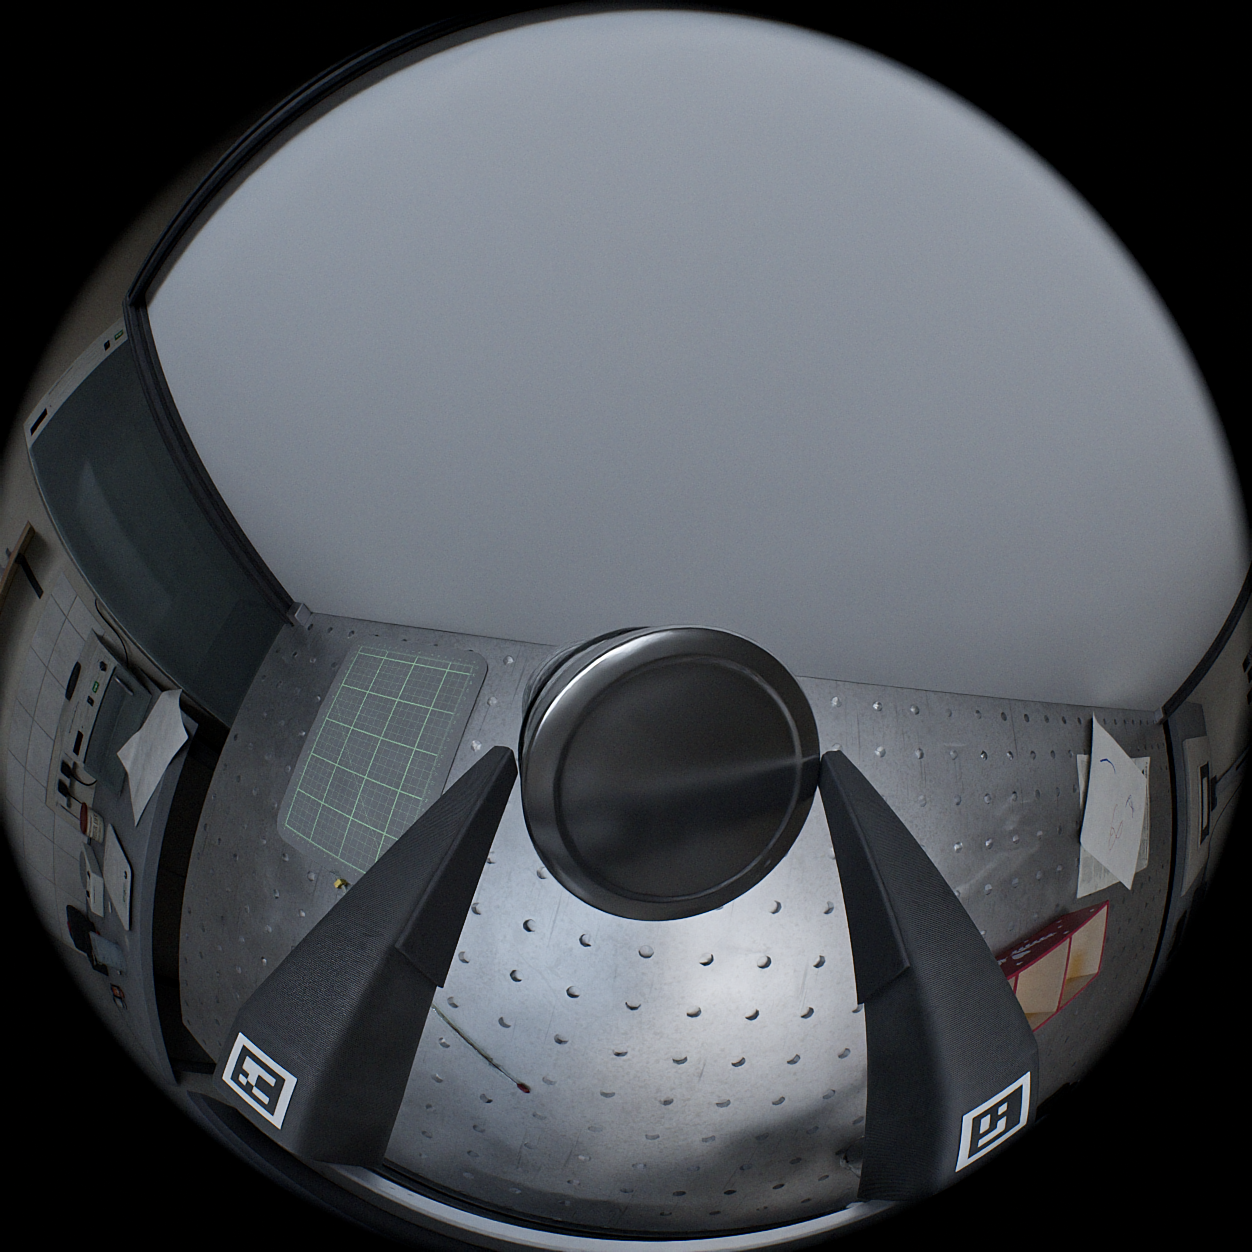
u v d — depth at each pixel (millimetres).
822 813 345
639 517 312
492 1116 176
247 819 362
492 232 148
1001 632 297
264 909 293
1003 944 204
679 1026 243
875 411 196
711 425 238
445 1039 240
